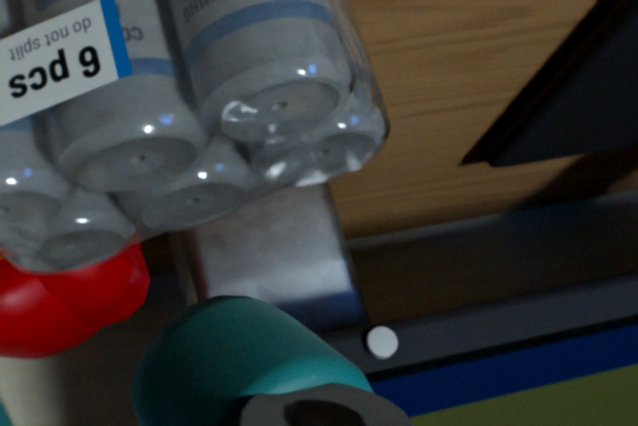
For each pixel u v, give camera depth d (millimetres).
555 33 454
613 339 412
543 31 450
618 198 699
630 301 421
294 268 476
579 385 401
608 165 637
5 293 387
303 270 476
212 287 469
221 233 478
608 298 419
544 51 468
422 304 637
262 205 485
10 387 562
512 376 396
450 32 428
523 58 469
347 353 385
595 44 449
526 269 663
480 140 545
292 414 125
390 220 623
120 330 587
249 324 139
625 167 650
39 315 395
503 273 658
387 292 634
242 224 480
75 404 567
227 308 143
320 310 471
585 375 403
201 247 475
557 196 667
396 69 446
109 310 417
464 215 652
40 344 406
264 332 137
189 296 494
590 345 408
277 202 486
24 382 565
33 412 560
